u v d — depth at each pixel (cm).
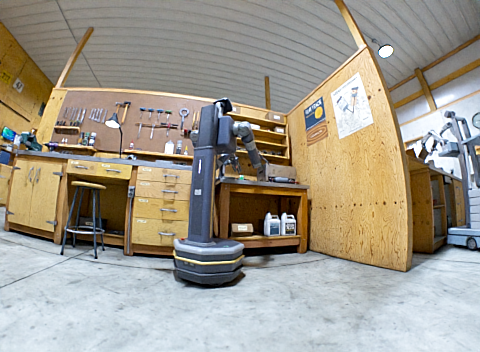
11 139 244.8
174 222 157.9
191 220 114.7
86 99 207.3
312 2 205.7
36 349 22.0
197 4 225.2
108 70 360.0
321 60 330.0
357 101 152.9
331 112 191.4
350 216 154.7
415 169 140.7
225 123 135.1
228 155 173.3
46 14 168.7
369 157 139.6
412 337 33.0
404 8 159.9
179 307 71.6
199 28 274.9
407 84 310.3
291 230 200.8
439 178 149.9
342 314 61.3
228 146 133.1
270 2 218.1
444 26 150.8
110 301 63.3
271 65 366.4
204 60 358.8
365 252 130.3
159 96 239.1
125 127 218.5
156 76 404.7
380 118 127.8
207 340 49.6
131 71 376.5
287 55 331.3
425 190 131.2
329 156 192.8
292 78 401.6
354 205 151.9
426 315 40.6
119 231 180.4
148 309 64.9
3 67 180.4
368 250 127.7
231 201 241.9
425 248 120.4
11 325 24.1
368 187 138.5
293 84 423.9
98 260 113.1
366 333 44.1
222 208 178.7
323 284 99.7
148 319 57.2
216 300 82.8
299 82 413.3
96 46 280.0
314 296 84.2
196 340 49.0
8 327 22.8
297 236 196.7
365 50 135.8
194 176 120.8
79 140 188.5
